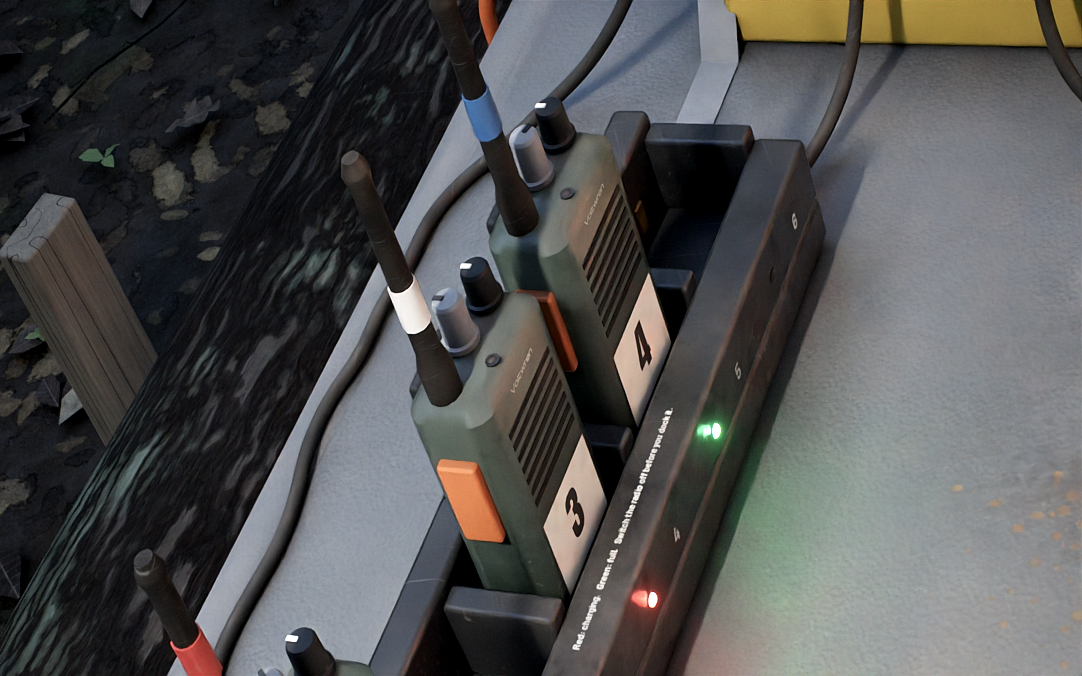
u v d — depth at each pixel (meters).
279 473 1.064
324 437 1.070
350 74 2.067
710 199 1.040
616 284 0.928
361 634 0.991
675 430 0.932
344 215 1.951
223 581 1.035
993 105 1.063
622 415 0.943
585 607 0.892
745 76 1.128
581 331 0.914
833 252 1.039
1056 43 1.018
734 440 0.966
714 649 0.928
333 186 1.972
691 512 0.934
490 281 0.869
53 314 2.093
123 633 1.731
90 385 2.145
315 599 1.011
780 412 0.992
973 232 1.020
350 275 1.918
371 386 1.080
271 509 1.052
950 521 0.930
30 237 2.073
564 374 0.899
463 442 0.855
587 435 0.936
